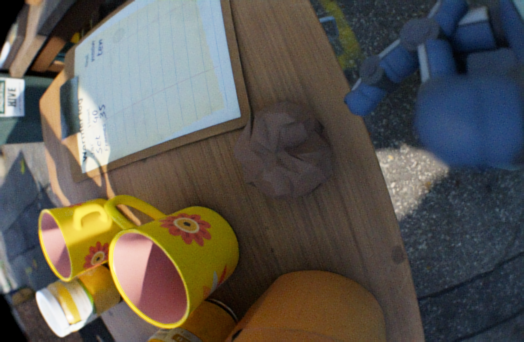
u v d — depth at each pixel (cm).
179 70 26.7
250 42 25.0
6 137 35.9
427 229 97.9
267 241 26.5
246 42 25.1
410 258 100.5
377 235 23.9
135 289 21.0
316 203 25.0
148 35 27.5
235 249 25.9
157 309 20.7
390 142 98.8
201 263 20.2
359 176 23.8
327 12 99.1
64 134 31.4
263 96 25.2
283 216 25.9
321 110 24.1
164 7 26.6
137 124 28.7
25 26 30.2
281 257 26.3
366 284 24.5
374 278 24.3
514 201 87.0
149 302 21.0
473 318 94.4
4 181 199.9
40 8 29.0
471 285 94.2
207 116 26.3
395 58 13.5
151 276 23.6
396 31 93.4
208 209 26.8
